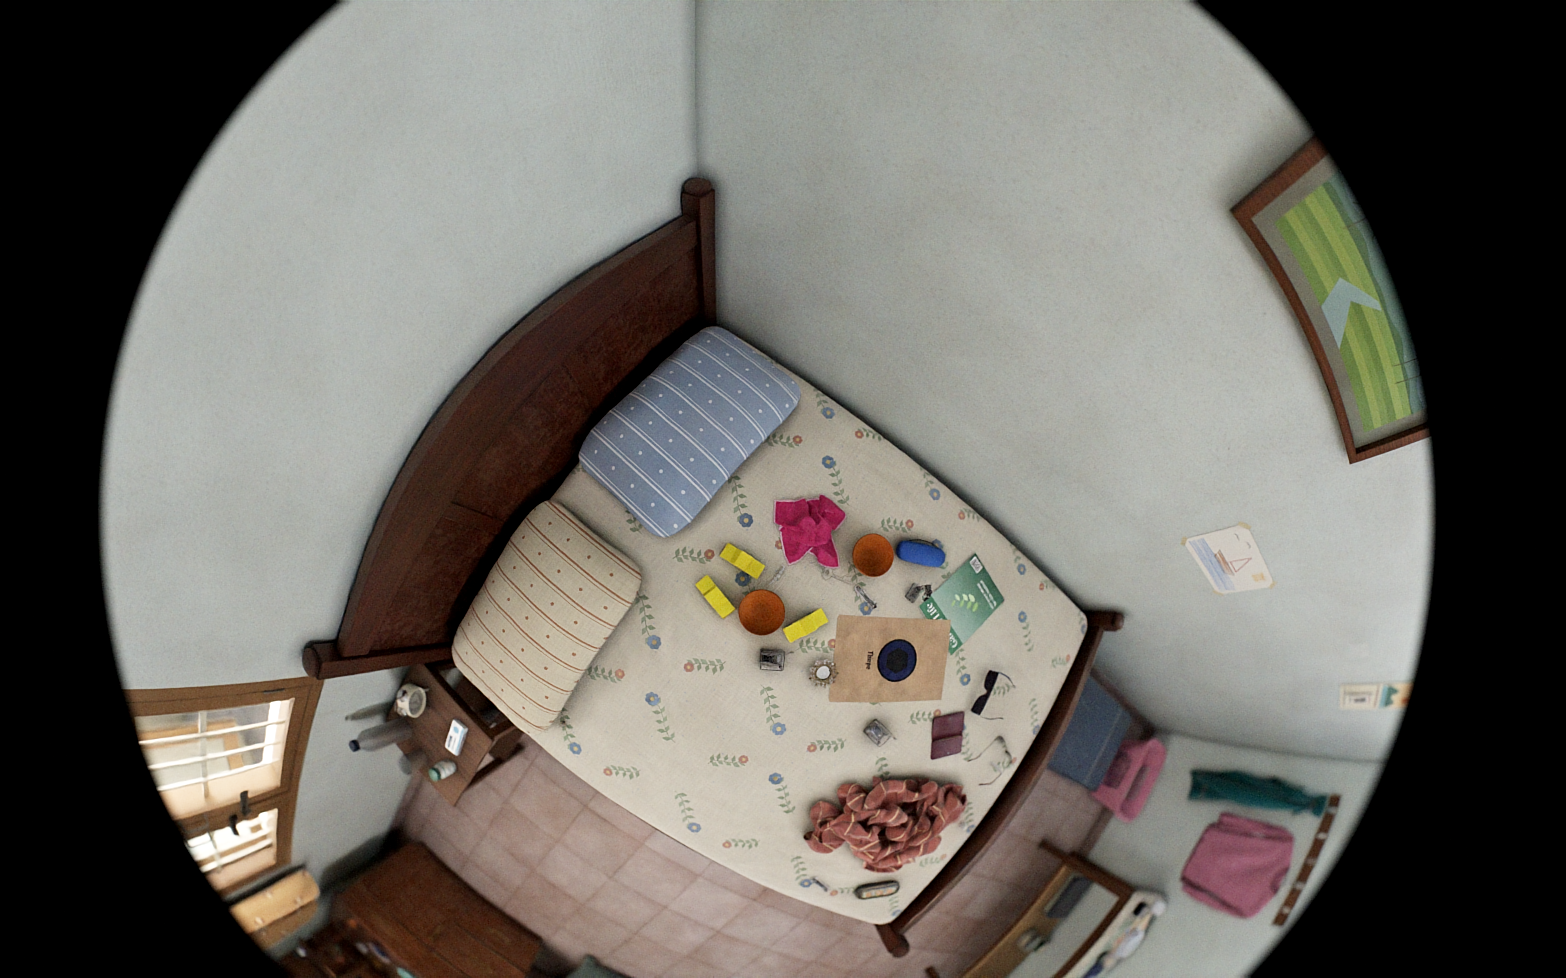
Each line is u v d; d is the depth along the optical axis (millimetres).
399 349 430
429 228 339
